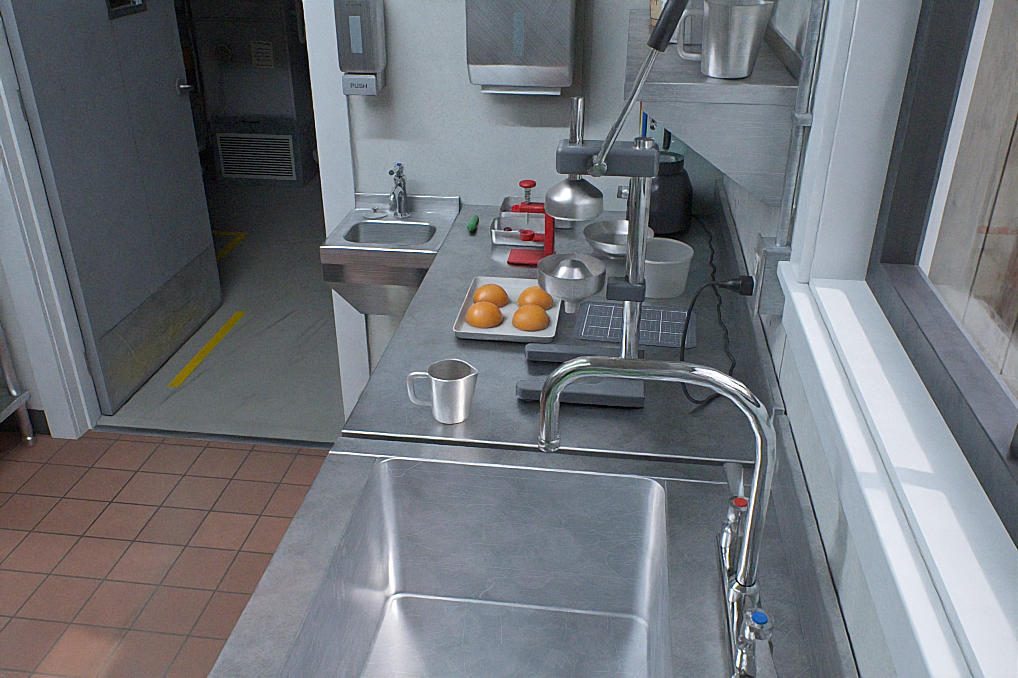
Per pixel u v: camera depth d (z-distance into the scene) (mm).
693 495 1277
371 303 2377
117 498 2713
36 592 2354
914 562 716
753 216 1747
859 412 919
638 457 1373
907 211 1096
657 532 1336
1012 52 2186
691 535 1199
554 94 2195
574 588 1434
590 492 1342
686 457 1363
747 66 1362
